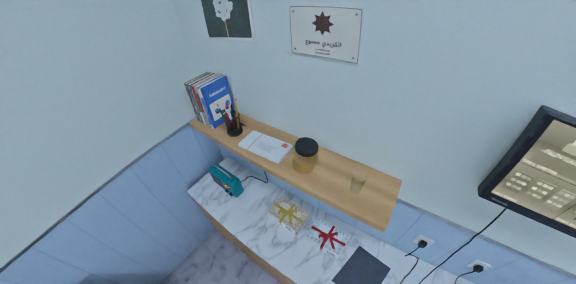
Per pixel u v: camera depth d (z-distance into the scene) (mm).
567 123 198
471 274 661
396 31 410
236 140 893
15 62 385
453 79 383
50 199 608
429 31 361
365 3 412
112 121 820
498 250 507
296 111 799
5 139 412
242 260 1624
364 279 814
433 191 594
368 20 435
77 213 740
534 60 239
